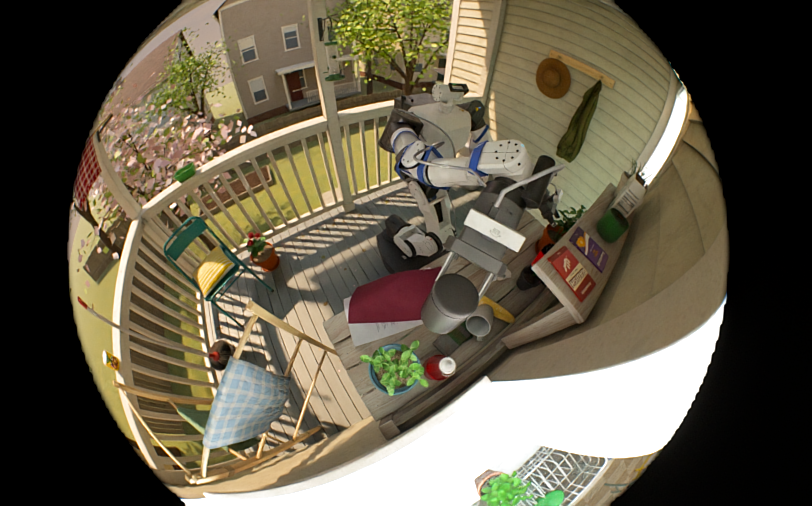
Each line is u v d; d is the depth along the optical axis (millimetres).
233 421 353
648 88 508
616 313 228
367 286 822
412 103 755
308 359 1358
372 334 681
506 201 317
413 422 510
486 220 283
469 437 345
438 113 720
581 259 368
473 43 1583
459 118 740
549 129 1522
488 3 1103
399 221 1628
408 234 1647
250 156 1212
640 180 361
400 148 581
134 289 657
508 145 316
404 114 653
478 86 1830
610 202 499
